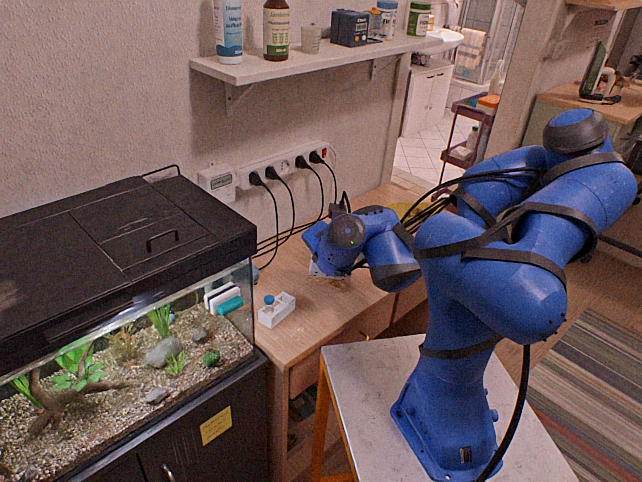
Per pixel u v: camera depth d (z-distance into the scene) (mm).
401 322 1855
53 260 689
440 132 4205
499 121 2371
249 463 1173
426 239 700
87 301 622
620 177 676
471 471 757
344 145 1420
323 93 1251
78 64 793
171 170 1028
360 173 1550
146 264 691
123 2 797
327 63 977
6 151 777
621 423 1737
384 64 1374
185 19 890
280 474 1287
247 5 969
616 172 680
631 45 3389
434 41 1210
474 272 627
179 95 957
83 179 896
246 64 911
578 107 2175
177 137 1000
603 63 2121
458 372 728
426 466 762
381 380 917
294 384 1060
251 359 987
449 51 4243
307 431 1516
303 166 1235
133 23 826
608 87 2163
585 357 2011
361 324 1164
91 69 812
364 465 769
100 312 627
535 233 633
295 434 1505
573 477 763
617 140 2155
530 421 851
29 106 770
